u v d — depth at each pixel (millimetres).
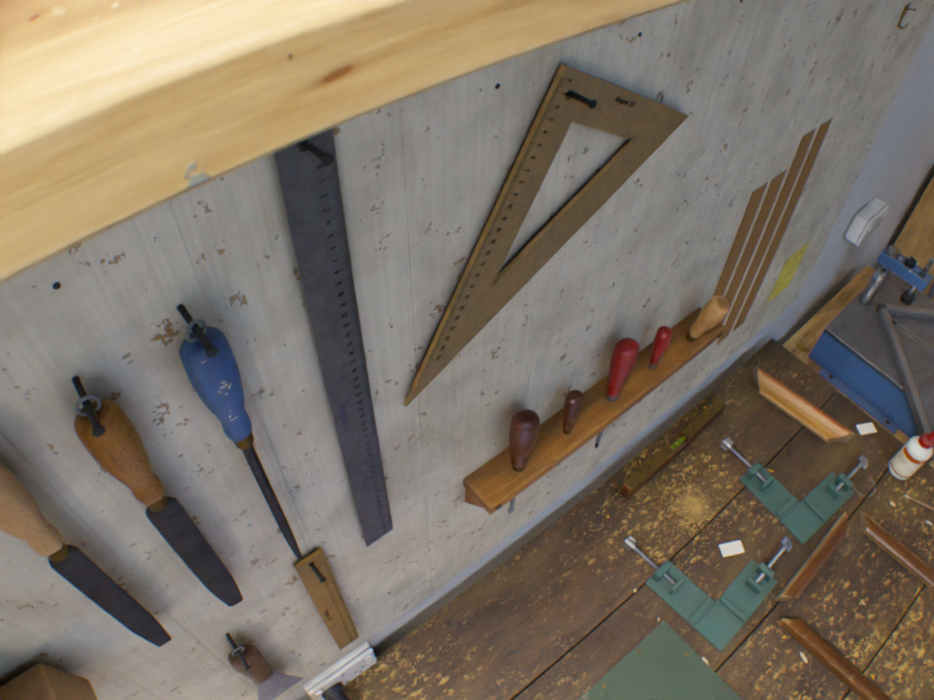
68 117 95
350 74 125
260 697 763
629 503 1257
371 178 402
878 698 985
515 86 430
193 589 559
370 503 657
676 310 905
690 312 949
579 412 789
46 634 462
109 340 348
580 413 844
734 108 649
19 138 92
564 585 1156
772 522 1225
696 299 932
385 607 903
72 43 111
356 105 131
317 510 612
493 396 699
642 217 665
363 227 424
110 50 108
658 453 1277
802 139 828
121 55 106
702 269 873
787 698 1015
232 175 337
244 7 117
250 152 122
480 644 1089
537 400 781
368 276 457
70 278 309
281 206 371
